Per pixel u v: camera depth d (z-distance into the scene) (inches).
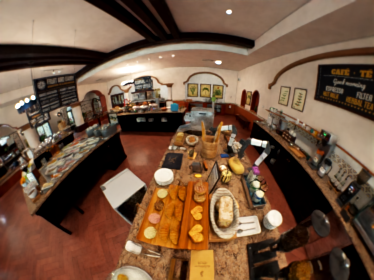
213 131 59.75
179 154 60.21
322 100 35.76
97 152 70.50
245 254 17.09
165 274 13.52
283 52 60.24
